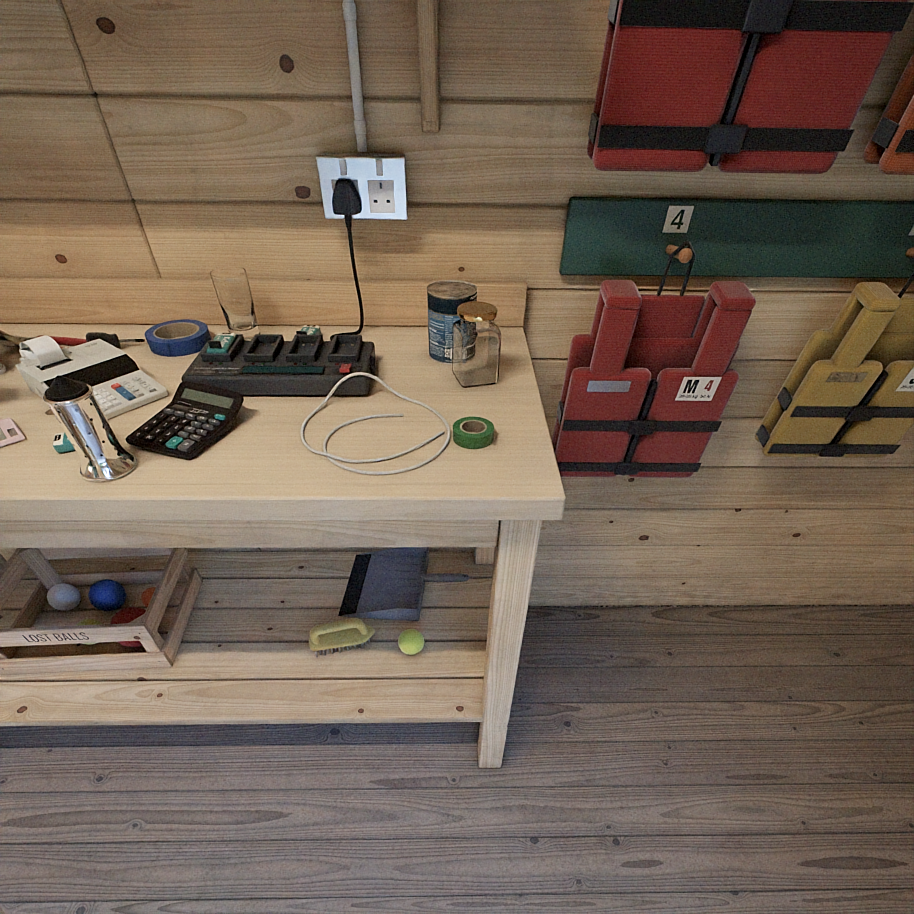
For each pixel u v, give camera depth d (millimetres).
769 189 939
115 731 1447
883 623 1752
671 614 1764
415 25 783
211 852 1242
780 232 972
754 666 1628
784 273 1022
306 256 1002
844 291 1069
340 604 1424
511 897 1188
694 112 769
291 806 1317
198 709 1203
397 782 1363
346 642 1292
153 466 735
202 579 1472
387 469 738
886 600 1786
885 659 1652
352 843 1260
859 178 930
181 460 746
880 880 1224
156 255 996
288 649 1320
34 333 1033
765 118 775
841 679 1599
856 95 757
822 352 1068
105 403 815
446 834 1278
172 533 790
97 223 957
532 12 776
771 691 1566
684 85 746
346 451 767
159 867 1218
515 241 991
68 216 948
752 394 1227
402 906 1173
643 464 1218
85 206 938
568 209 945
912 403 1104
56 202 934
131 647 1305
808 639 1701
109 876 1204
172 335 1023
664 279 963
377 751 1419
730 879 1220
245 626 1368
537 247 999
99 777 1359
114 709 1199
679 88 748
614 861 1243
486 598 1447
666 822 1305
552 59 813
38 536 789
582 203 933
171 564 1298
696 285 1053
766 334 1127
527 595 886
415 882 1206
